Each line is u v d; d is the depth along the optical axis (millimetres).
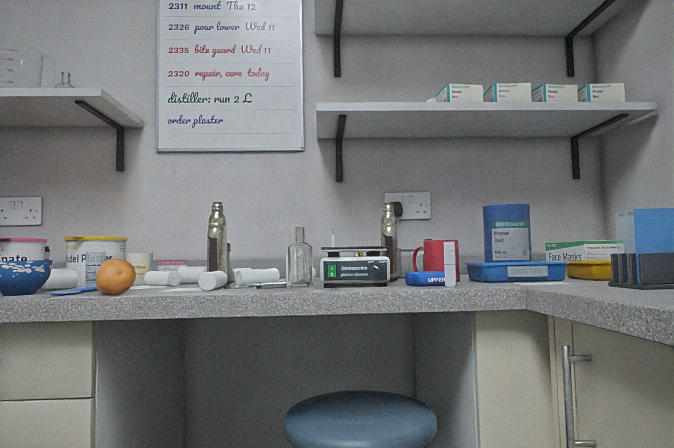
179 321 1335
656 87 1232
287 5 1450
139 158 1407
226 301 801
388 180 1439
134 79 1423
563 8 1325
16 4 1421
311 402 975
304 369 1388
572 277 1077
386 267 922
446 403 1063
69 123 1356
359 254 1331
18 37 1414
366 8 1305
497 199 1452
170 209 1401
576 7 1321
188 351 1375
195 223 1402
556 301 718
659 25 1217
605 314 595
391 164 1443
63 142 1399
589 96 1265
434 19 1373
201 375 1372
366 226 1426
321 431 826
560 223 1456
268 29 1442
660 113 1219
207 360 1376
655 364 562
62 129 1402
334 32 1425
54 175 1391
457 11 1331
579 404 729
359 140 1443
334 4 1281
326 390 1386
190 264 1382
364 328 1404
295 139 1422
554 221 1456
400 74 1464
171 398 1252
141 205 1398
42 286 993
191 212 1403
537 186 1461
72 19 1426
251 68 1431
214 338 1381
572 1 1289
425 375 1273
